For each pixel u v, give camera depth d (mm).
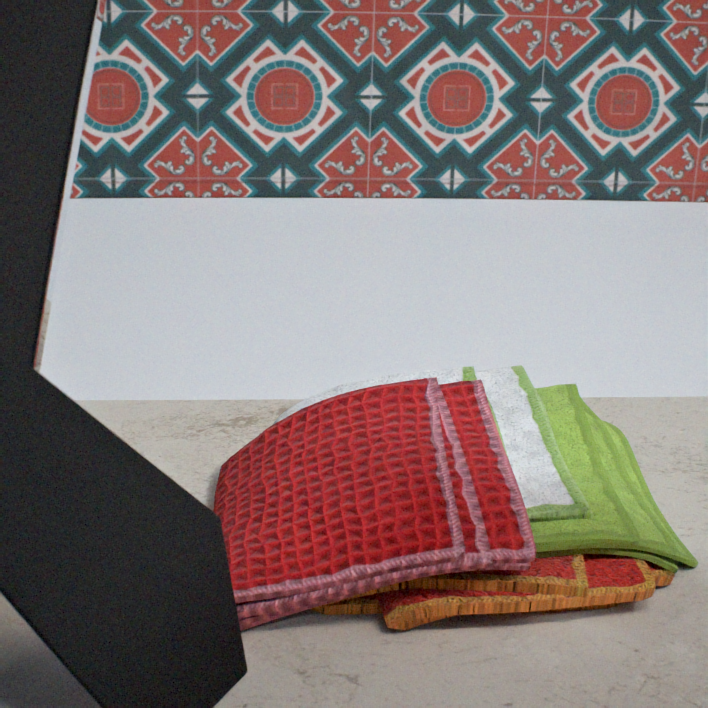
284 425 535
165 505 410
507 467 500
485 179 845
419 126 828
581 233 806
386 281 736
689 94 830
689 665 461
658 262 772
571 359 664
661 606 490
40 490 363
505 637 473
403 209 829
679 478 567
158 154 824
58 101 385
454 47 809
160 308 699
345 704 441
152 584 406
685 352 674
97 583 384
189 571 421
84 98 400
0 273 386
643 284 744
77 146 409
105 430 385
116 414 599
